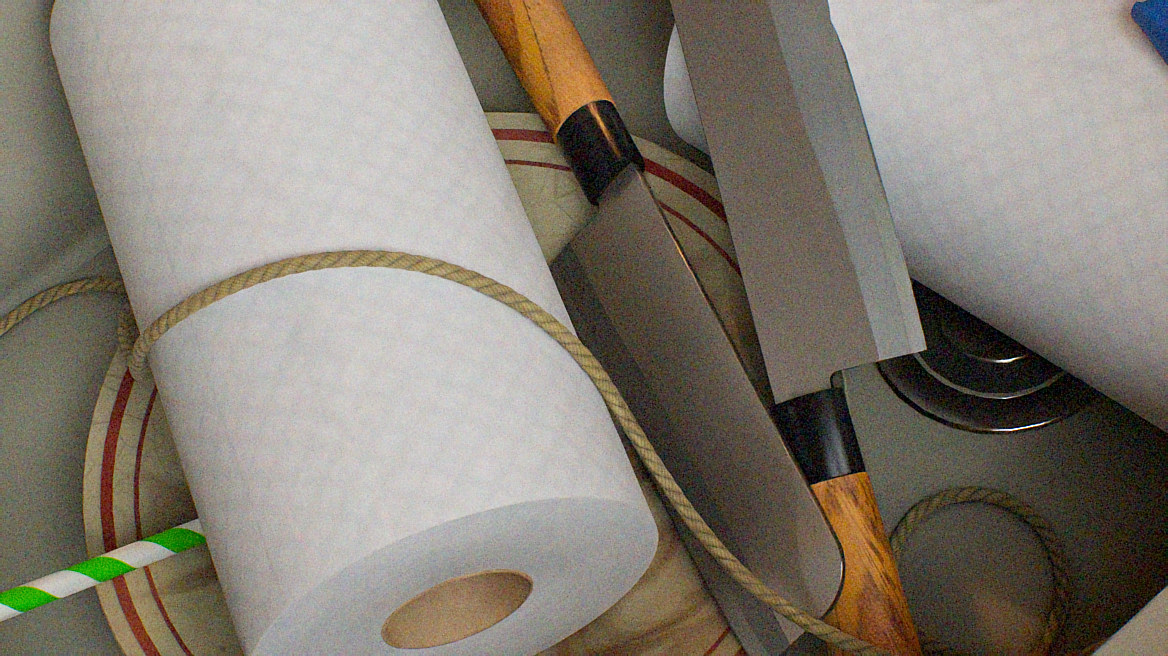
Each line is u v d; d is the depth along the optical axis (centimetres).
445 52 74.9
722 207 80.5
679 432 75.8
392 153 70.0
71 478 83.4
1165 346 70.4
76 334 86.2
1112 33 71.6
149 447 79.6
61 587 72.8
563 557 69.1
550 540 67.7
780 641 71.7
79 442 84.0
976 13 72.6
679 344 76.4
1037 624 76.1
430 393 65.9
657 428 76.5
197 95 71.0
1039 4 72.4
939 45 72.7
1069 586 76.2
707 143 75.3
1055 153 70.9
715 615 74.2
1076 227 70.8
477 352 67.1
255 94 70.5
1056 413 79.3
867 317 73.0
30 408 85.0
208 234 69.4
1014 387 80.1
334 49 71.5
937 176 73.1
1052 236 71.4
